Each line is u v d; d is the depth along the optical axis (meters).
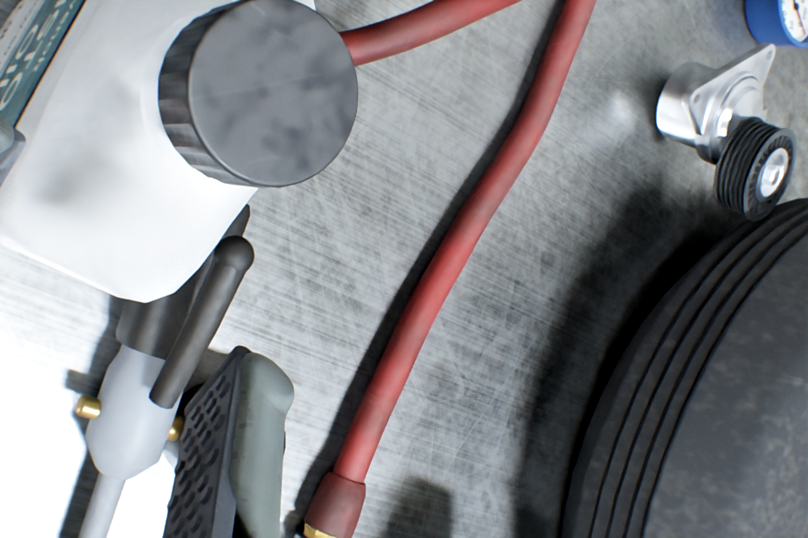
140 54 0.214
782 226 0.559
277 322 0.464
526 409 0.562
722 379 0.496
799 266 0.524
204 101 0.193
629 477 0.506
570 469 0.589
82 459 0.417
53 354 0.404
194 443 0.161
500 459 0.555
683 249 0.624
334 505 0.468
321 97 0.208
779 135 0.548
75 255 0.239
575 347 0.578
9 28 0.345
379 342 0.498
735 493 0.478
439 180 0.507
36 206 0.229
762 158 0.549
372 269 0.490
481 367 0.538
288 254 0.463
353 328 0.488
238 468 0.145
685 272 0.598
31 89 0.250
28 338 0.397
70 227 0.232
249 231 0.450
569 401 0.581
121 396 0.395
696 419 0.492
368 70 0.475
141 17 0.221
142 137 0.215
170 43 0.212
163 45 0.212
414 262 0.504
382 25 0.435
